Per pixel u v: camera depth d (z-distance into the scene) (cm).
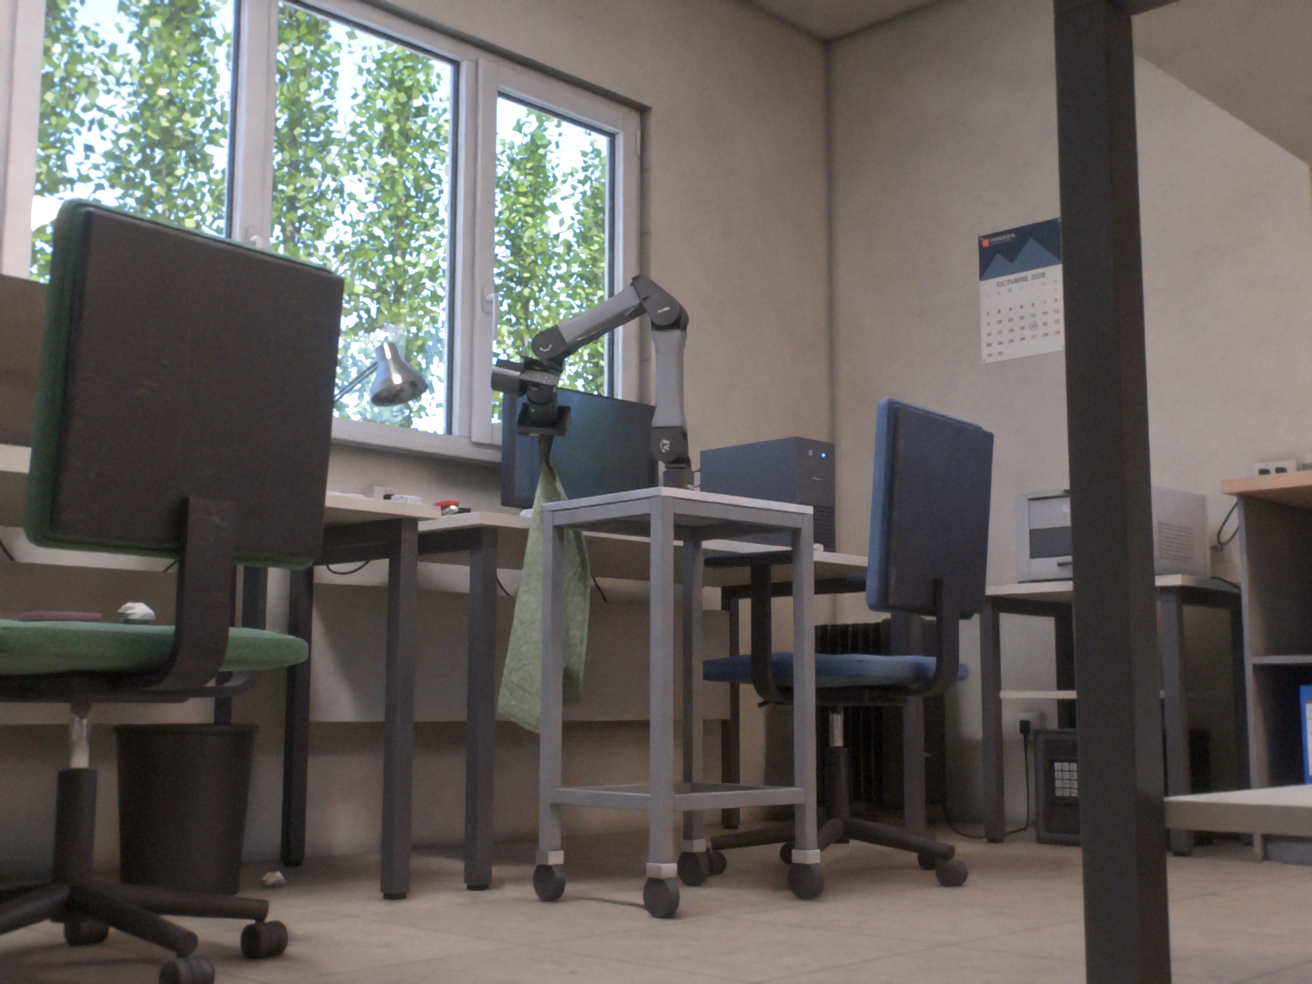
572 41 455.7
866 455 519.4
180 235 195.9
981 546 333.3
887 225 522.8
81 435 185.3
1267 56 123.3
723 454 439.0
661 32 485.0
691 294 483.8
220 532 198.1
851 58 541.0
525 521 313.4
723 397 490.4
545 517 294.8
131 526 190.6
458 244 425.4
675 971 210.3
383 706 366.9
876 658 311.3
